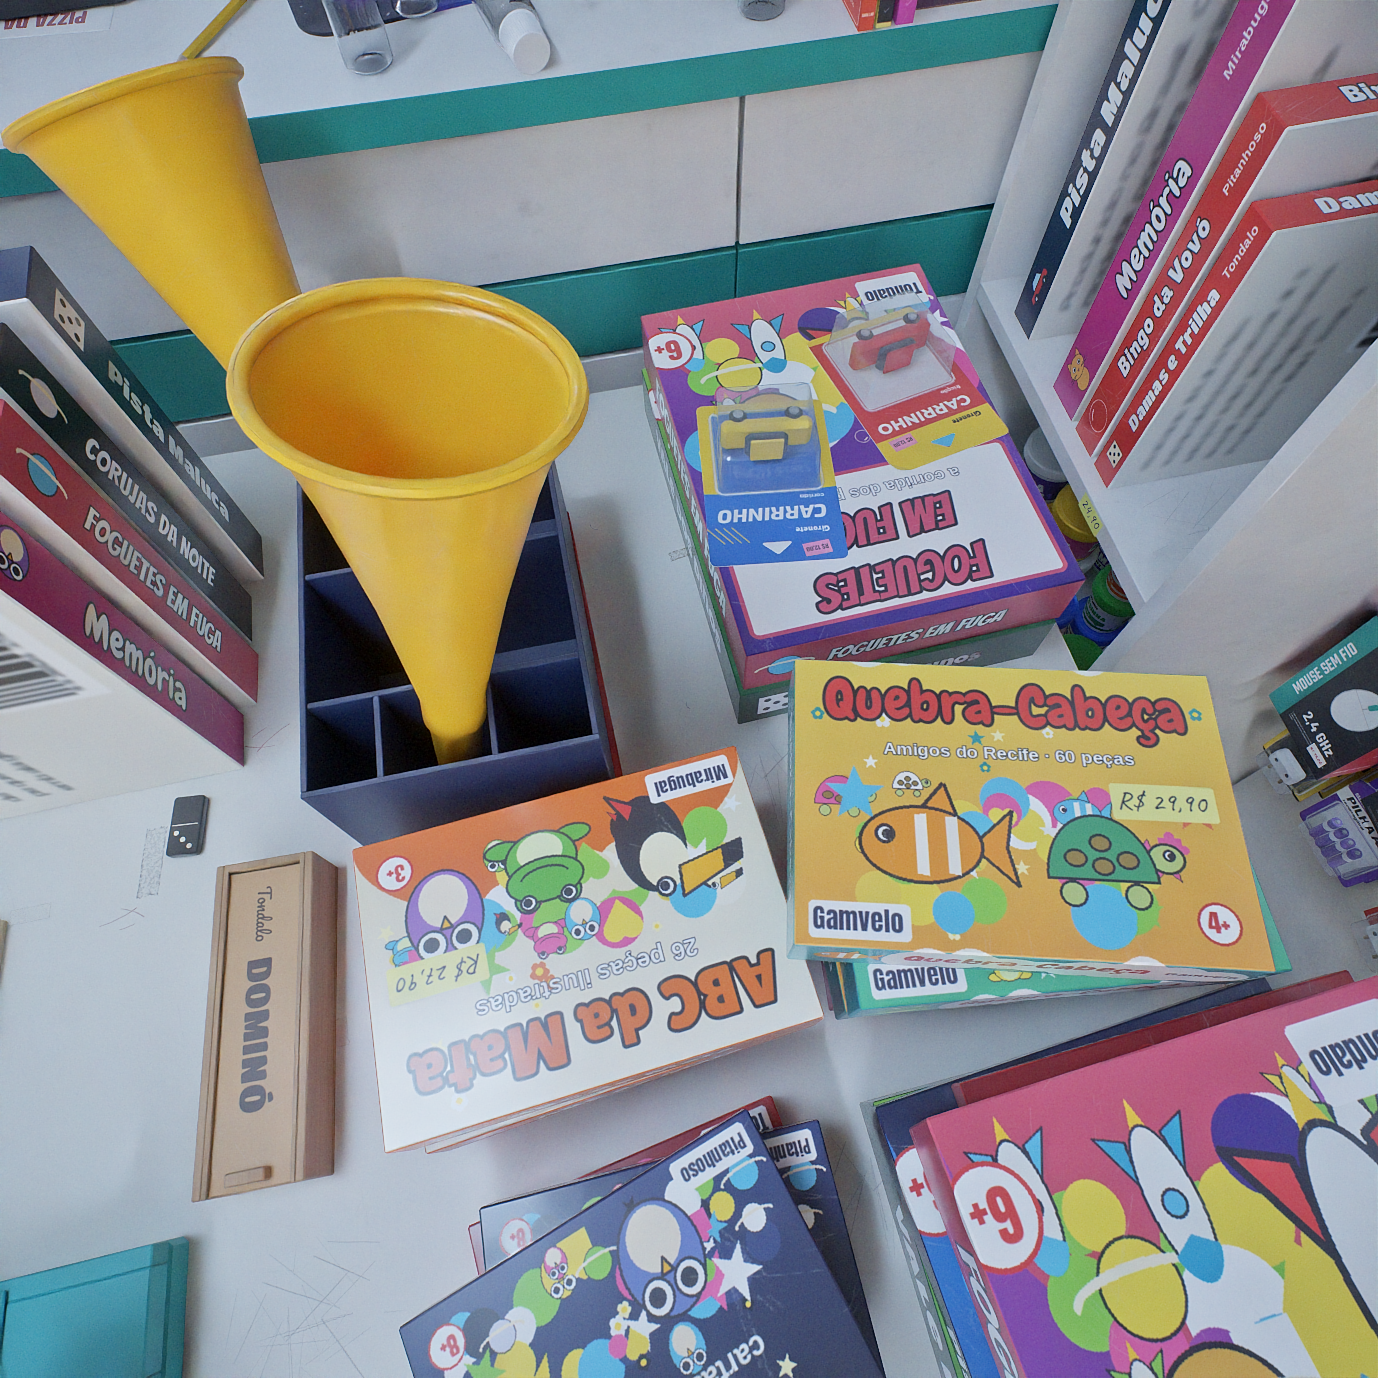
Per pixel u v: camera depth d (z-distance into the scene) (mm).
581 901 511
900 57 678
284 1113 555
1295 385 665
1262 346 617
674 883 515
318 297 366
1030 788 487
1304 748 814
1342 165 536
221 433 887
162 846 679
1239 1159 430
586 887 515
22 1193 578
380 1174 578
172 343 787
